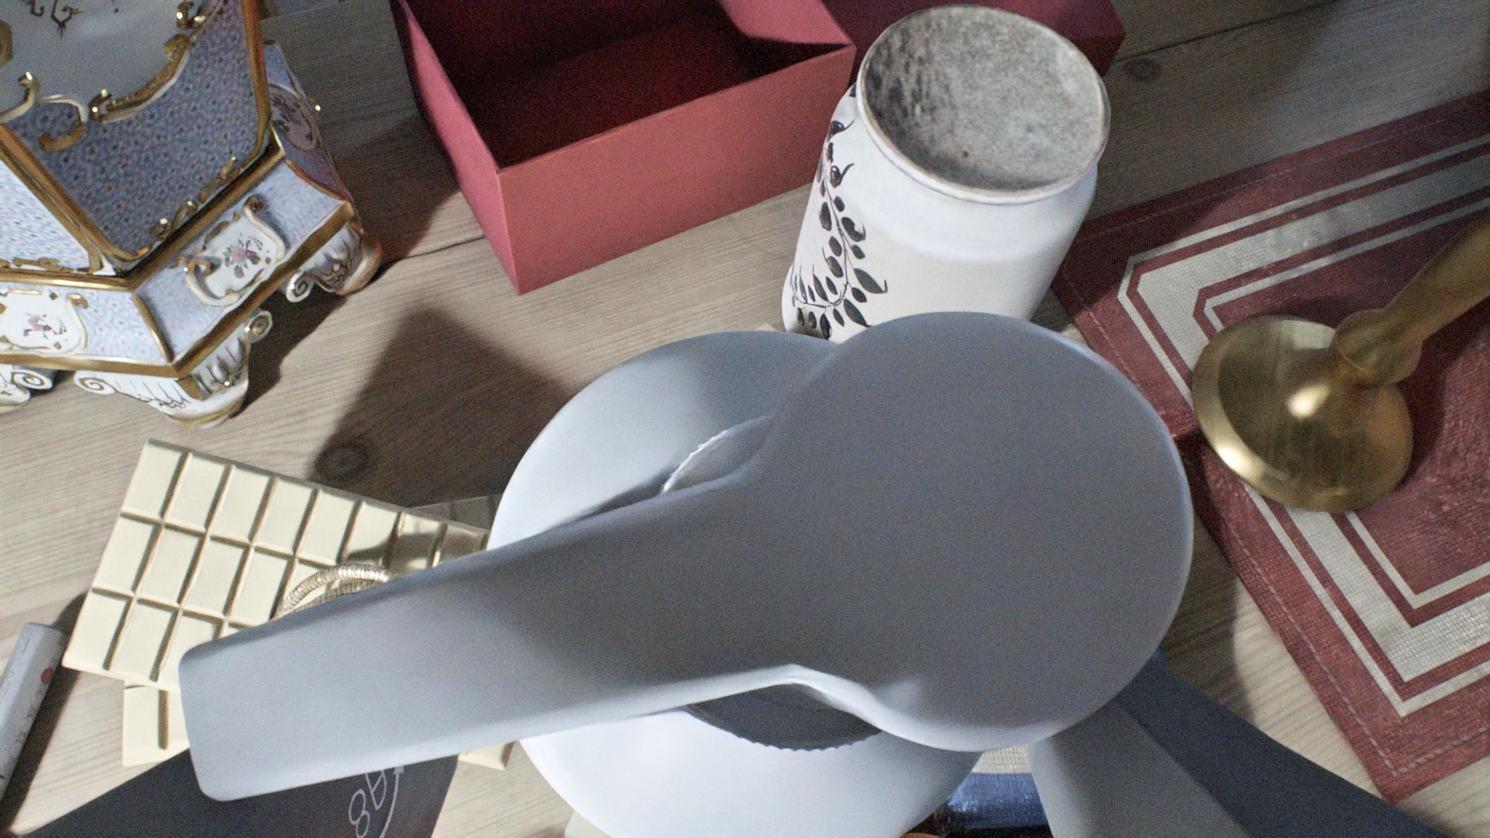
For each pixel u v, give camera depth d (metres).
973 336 0.056
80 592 0.410
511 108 0.523
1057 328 0.495
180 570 0.361
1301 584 0.447
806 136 0.485
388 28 0.544
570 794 0.122
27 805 0.377
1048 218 0.373
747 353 0.130
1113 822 0.098
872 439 0.053
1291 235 0.525
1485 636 0.442
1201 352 0.486
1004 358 0.056
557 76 0.534
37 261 0.369
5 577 0.411
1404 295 0.399
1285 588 0.445
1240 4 0.596
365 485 0.437
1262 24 0.590
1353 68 0.581
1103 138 0.364
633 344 0.475
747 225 0.507
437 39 0.490
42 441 0.435
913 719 0.051
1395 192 0.543
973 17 0.386
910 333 0.056
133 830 0.077
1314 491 0.453
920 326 0.056
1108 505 0.054
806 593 0.050
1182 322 0.498
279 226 0.419
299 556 0.372
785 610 0.050
